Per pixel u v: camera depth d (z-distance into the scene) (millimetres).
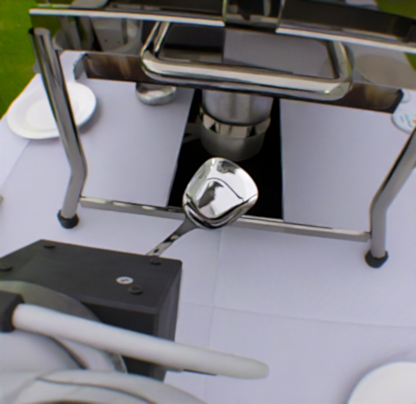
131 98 577
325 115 574
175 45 220
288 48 212
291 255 401
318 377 316
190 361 85
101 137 512
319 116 571
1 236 395
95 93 582
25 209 422
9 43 2164
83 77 612
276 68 224
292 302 364
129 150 498
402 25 231
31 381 59
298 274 386
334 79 189
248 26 205
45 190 443
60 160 479
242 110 424
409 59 206
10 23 2364
